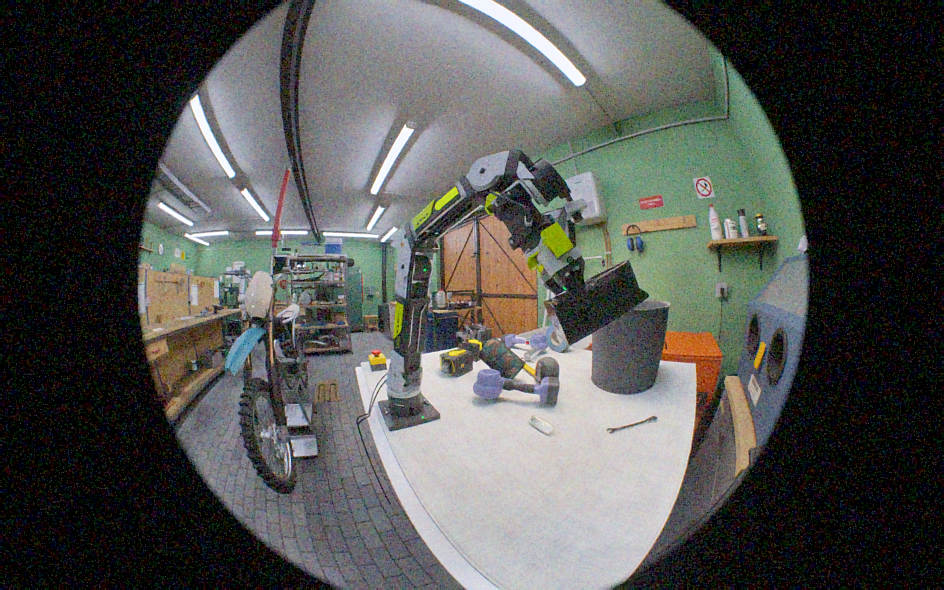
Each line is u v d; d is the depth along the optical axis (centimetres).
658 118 86.2
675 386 39.5
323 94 81.5
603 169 139.4
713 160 58.6
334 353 329.1
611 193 137.2
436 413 47.6
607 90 87.5
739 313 54.1
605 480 19.7
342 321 338.3
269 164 130.2
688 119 63.8
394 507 63.6
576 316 24.5
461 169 229.5
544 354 95.1
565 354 91.5
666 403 34.1
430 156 196.9
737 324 54.7
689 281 90.7
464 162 213.8
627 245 123.9
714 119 41.8
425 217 38.8
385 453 31.8
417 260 42.7
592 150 144.3
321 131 120.0
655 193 106.7
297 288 312.0
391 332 445.3
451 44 67.0
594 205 131.0
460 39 63.4
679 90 51.1
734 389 25.0
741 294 53.5
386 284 618.3
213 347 140.2
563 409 47.3
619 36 36.8
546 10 36.2
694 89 39.4
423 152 188.0
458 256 343.5
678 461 14.5
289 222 312.6
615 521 10.0
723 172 54.0
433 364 88.3
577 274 23.5
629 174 121.5
